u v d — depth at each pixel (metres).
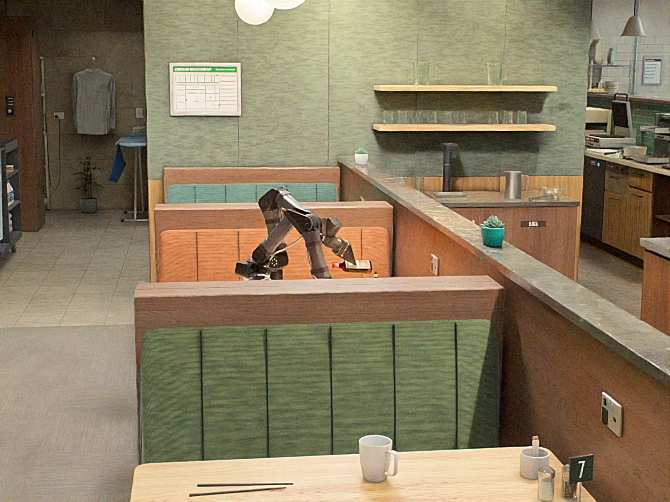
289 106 6.994
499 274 3.460
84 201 12.206
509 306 3.357
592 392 2.668
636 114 10.717
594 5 12.945
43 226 11.300
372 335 3.287
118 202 12.594
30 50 10.619
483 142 7.218
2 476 4.555
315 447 3.273
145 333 3.200
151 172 6.949
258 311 3.236
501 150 7.245
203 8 6.804
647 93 13.241
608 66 12.162
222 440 3.231
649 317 5.225
